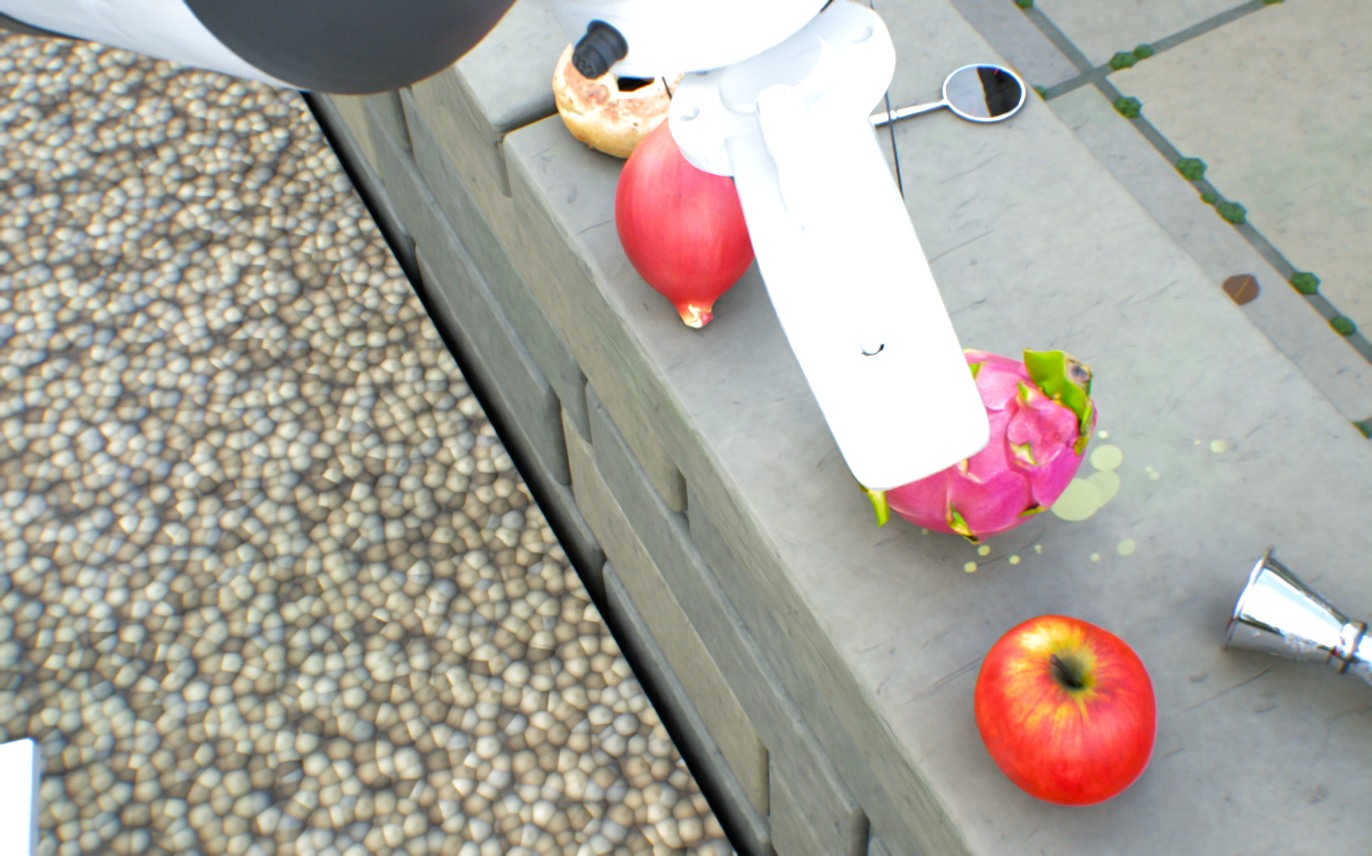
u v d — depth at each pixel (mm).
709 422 808
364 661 1277
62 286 1502
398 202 1458
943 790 698
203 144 1595
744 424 807
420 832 1198
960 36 951
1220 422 795
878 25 479
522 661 1271
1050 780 658
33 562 1340
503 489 1360
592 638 1280
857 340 415
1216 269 1586
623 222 818
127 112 1622
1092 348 823
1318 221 1613
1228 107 1702
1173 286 843
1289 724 708
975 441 443
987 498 703
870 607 747
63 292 1498
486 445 1386
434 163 1268
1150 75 1733
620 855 1182
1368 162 1652
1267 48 1746
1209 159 1664
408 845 1193
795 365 825
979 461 697
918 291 417
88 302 1490
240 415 1414
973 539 754
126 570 1332
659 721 1238
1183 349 821
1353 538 757
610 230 881
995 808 692
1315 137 1674
